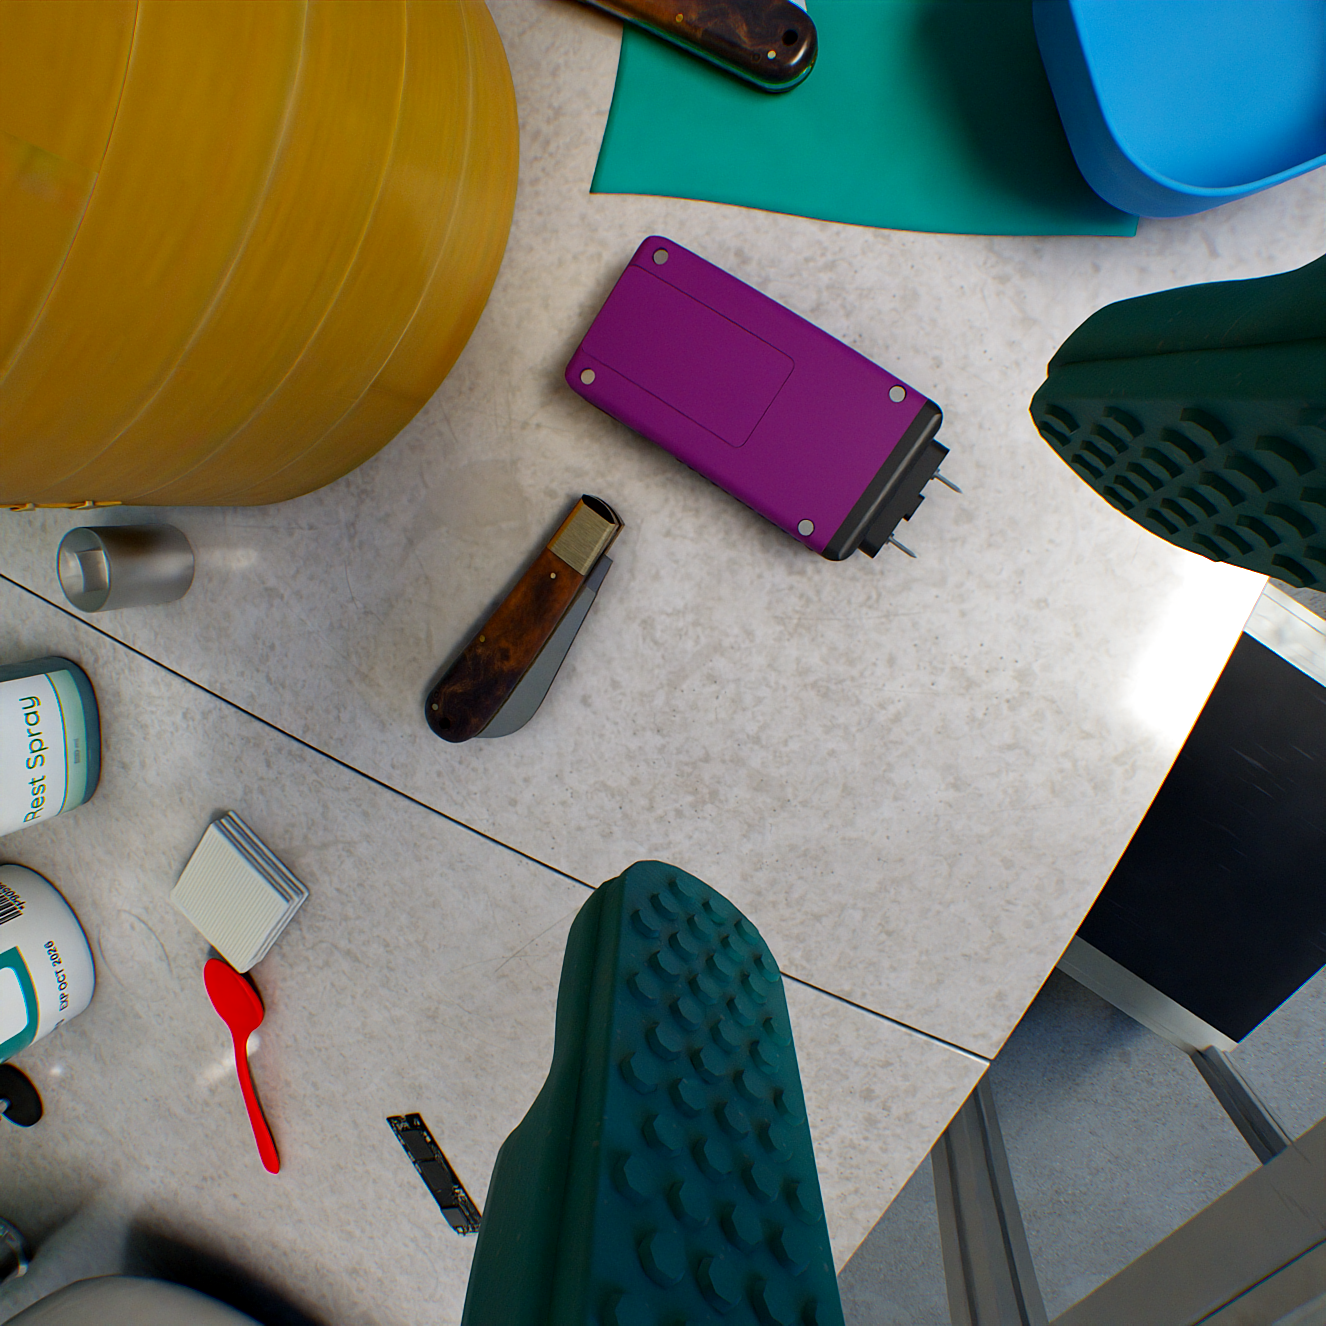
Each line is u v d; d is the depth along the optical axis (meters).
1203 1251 0.292
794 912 0.275
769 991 0.069
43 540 0.348
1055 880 0.247
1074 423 0.052
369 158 0.179
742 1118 0.051
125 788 0.361
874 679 0.252
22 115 0.109
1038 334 0.218
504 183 0.243
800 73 0.212
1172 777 0.812
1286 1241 0.268
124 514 0.329
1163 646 0.224
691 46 0.219
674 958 0.062
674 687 0.271
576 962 0.063
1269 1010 0.823
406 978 0.331
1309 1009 1.032
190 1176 0.415
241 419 0.208
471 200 0.227
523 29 0.241
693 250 0.241
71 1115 0.440
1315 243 0.192
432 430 0.278
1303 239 0.193
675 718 0.273
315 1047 0.358
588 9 0.234
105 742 0.360
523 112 0.247
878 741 0.255
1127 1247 1.181
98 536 0.278
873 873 0.264
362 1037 0.347
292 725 0.321
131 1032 0.402
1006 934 0.254
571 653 0.280
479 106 0.219
